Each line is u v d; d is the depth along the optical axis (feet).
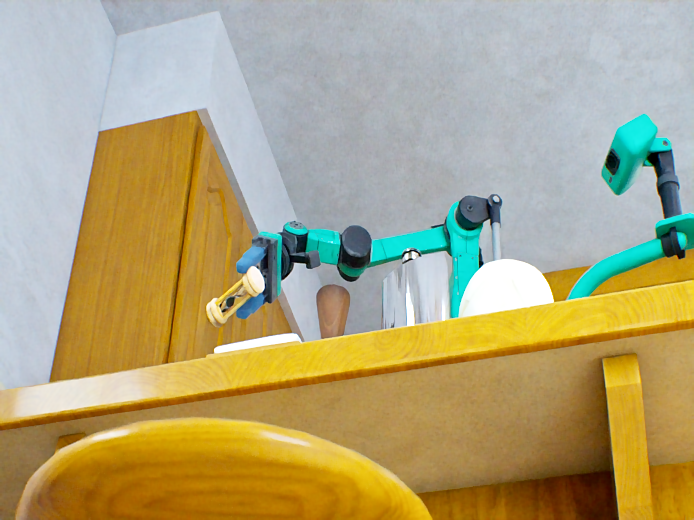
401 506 2.184
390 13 9.039
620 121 9.872
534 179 10.484
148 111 8.645
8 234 7.131
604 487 3.865
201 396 3.597
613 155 4.900
